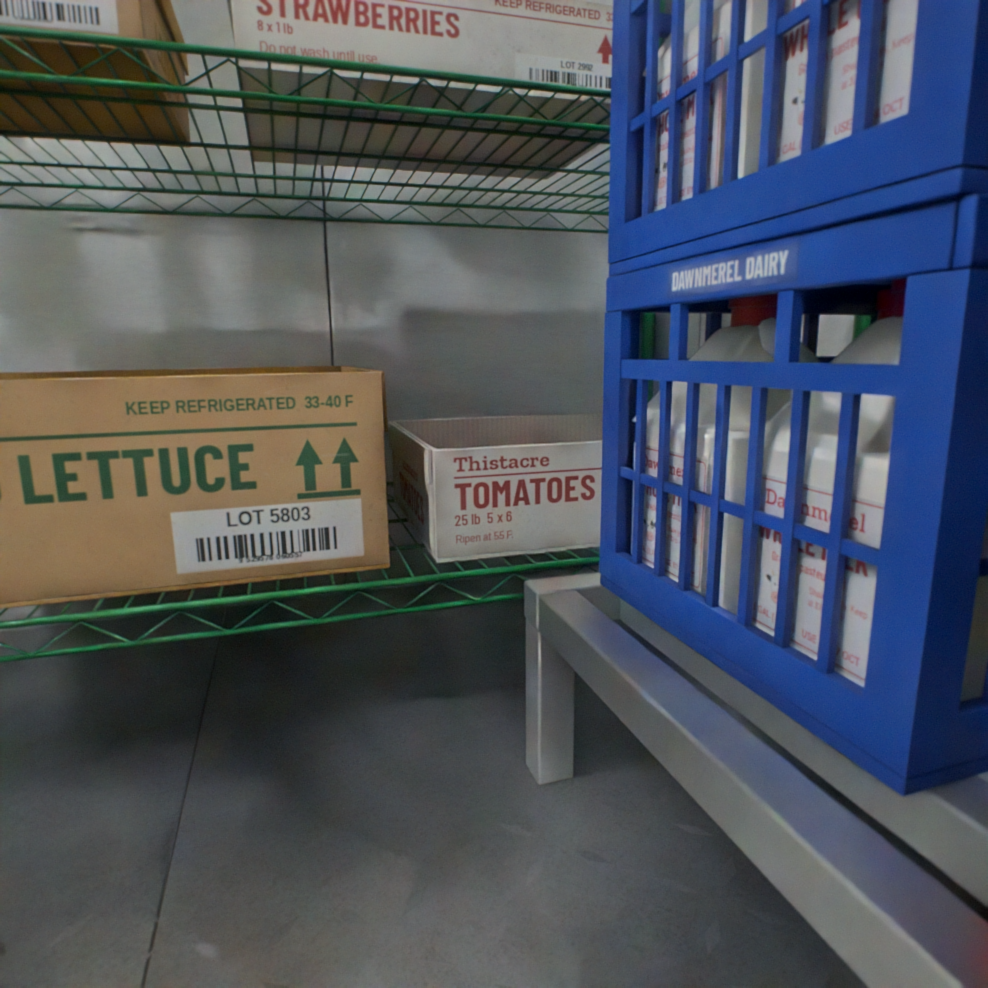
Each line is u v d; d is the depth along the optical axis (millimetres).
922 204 293
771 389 524
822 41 341
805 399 374
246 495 634
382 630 1027
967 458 296
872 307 661
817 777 660
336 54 586
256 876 543
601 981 448
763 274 392
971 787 334
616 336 566
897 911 261
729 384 431
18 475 573
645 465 551
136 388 588
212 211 1015
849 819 313
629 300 541
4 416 561
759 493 419
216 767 688
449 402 1181
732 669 448
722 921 494
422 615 1084
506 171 911
